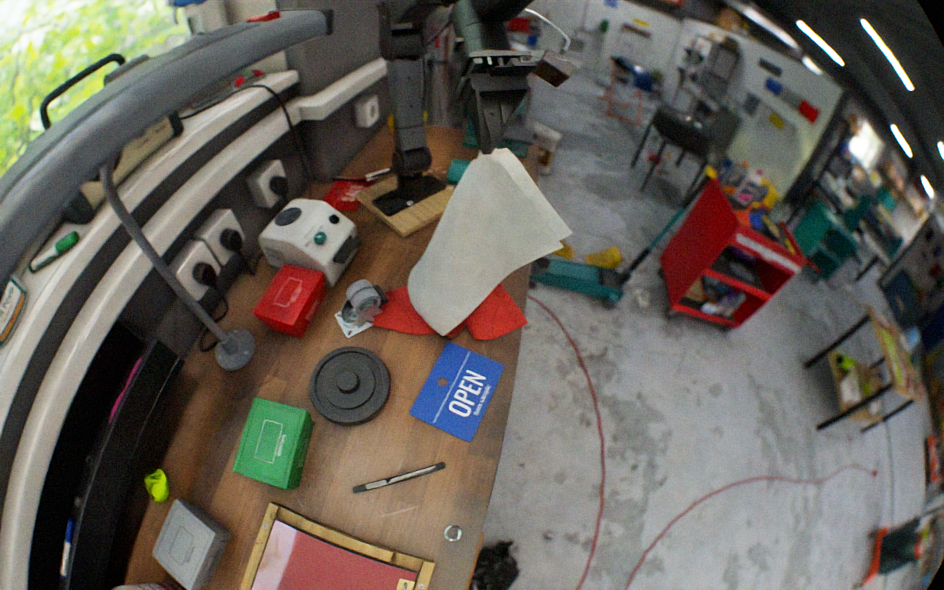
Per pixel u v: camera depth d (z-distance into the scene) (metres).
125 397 0.302
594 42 5.045
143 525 0.328
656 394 1.468
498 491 1.226
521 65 0.274
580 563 1.012
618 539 1.057
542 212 0.368
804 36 2.023
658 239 1.405
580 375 1.544
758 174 1.077
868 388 0.937
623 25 4.396
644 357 1.600
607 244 2.113
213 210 0.534
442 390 0.523
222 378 0.516
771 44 2.836
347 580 0.328
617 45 4.892
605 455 1.300
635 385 1.504
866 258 2.889
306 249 0.560
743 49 2.235
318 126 0.712
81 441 0.274
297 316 0.532
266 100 0.566
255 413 0.429
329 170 0.832
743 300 1.453
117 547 0.283
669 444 1.302
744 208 1.219
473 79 0.299
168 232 0.392
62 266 0.232
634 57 4.951
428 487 0.434
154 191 0.381
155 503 0.359
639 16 4.126
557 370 1.561
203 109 0.467
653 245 1.445
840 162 3.289
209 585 0.298
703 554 0.923
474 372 0.542
